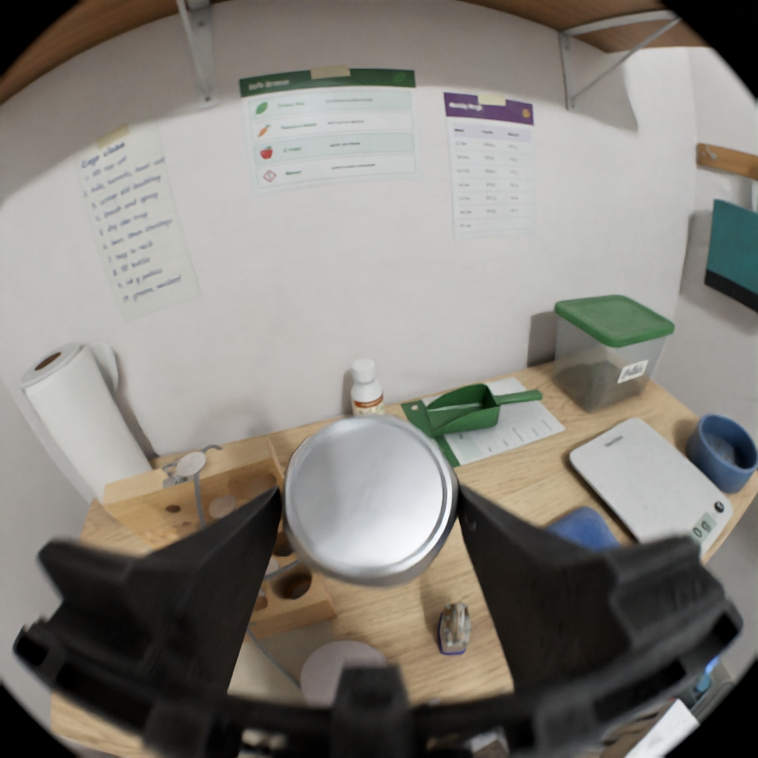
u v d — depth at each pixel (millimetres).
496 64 296
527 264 478
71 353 276
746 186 319
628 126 369
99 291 331
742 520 458
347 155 337
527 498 346
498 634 77
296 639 241
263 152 311
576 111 344
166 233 326
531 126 354
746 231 342
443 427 434
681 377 683
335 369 490
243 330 421
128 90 215
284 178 334
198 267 361
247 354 440
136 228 309
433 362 530
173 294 366
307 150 323
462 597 264
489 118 341
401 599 271
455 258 445
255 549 91
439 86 308
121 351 381
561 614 52
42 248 270
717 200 385
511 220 430
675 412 408
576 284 524
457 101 322
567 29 245
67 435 271
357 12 232
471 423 434
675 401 429
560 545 68
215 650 62
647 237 510
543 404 478
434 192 387
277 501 114
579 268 508
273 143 308
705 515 237
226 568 74
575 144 380
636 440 361
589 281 529
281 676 209
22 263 265
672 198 472
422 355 517
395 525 102
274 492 111
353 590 283
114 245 309
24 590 240
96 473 307
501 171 386
